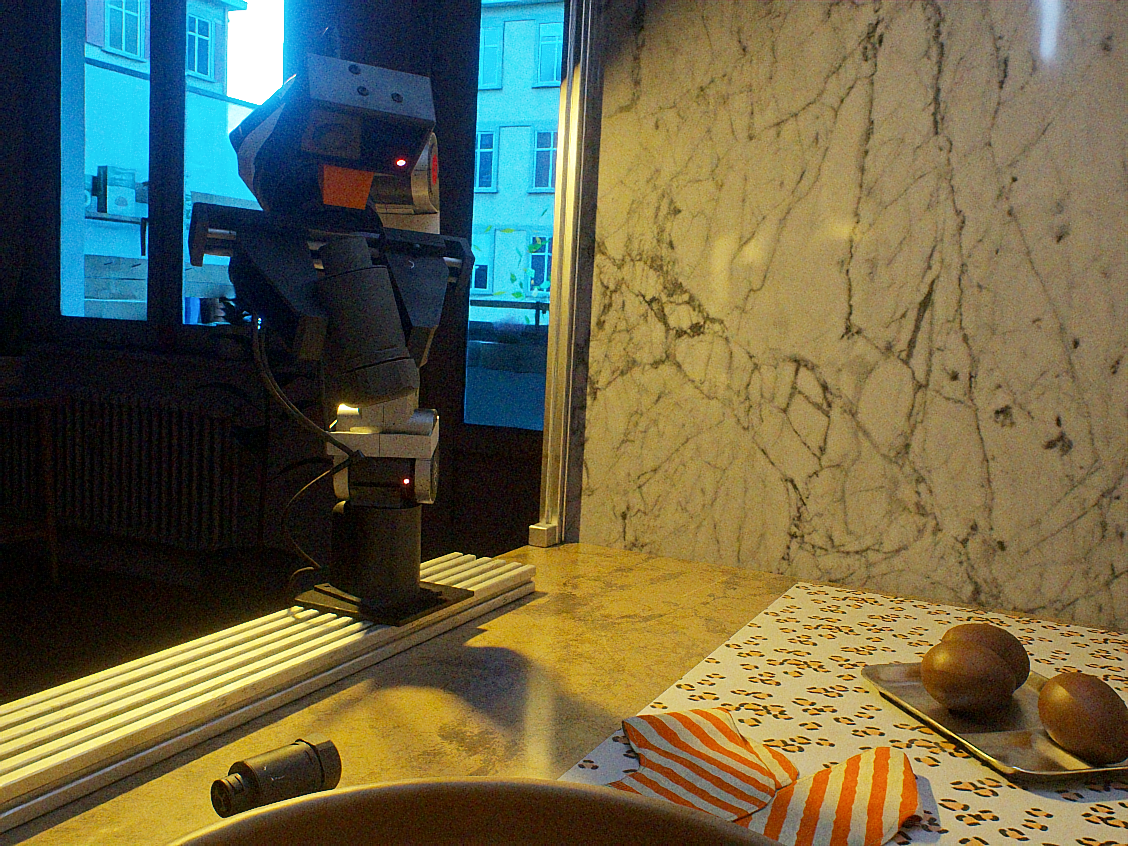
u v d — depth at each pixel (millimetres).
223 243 567
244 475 3590
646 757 775
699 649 1045
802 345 1332
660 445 1425
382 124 542
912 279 1269
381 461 1009
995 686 872
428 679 925
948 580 1276
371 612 987
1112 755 790
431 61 3243
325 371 3416
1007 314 1226
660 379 1419
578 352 1469
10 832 634
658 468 1429
